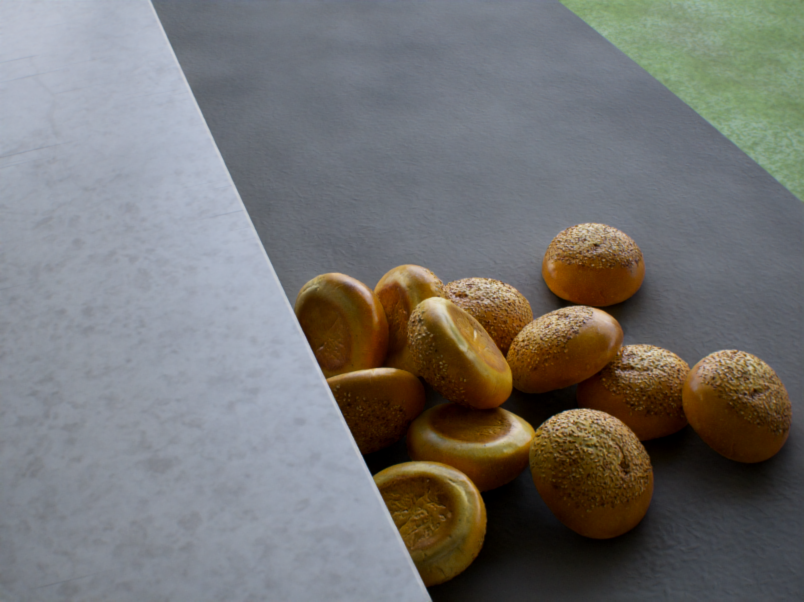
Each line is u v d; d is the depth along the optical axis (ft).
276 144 3.394
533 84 3.654
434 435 2.218
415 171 3.250
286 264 2.917
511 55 3.824
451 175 3.229
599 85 3.642
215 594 1.099
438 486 2.097
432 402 2.503
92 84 1.965
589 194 3.136
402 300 2.483
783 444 2.363
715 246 2.931
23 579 1.113
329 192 3.176
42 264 1.541
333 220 3.067
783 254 2.898
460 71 3.736
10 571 1.121
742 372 2.309
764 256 2.892
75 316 1.449
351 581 1.109
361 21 4.073
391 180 3.216
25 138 1.823
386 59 3.821
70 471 1.233
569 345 2.374
